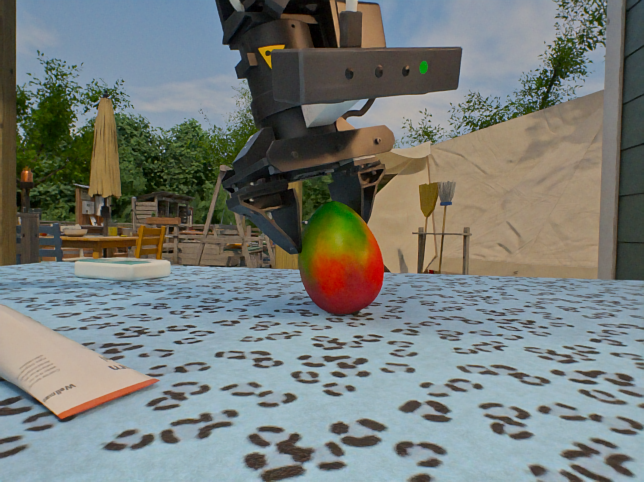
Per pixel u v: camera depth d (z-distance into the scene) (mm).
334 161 294
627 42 1269
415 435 132
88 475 107
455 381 181
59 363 159
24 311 310
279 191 305
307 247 308
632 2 1248
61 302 349
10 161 2053
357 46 232
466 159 5984
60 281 481
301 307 348
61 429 131
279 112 304
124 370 168
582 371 198
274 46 299
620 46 1283
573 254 4005
